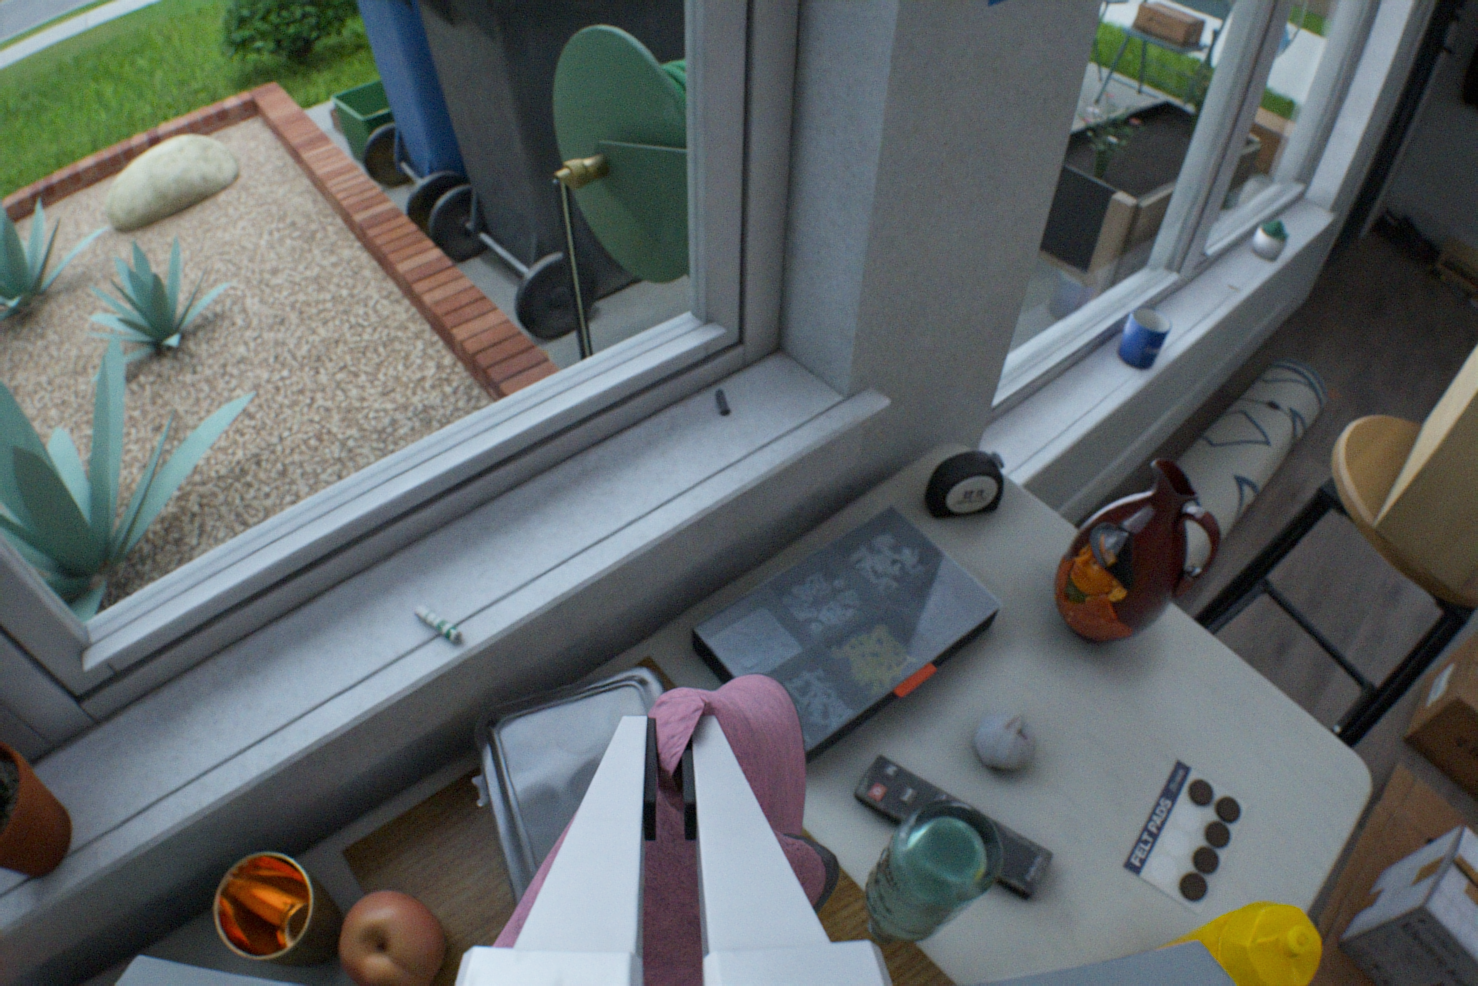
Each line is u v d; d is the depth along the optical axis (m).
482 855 0.580
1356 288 2.662
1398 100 2.109
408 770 0.651
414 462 0.601
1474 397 0.676
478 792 0.616
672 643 0.726
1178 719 0.677
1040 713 0.684
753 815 0.123
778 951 0.085
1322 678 1.514
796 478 0.768
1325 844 0.585
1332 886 1.201
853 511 0.840
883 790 0.613
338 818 0.622
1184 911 0.556
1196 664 0.717
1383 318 2.532
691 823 0.132
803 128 0.631
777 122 0.623
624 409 0.715
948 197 0.678
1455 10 2.117
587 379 0.672
